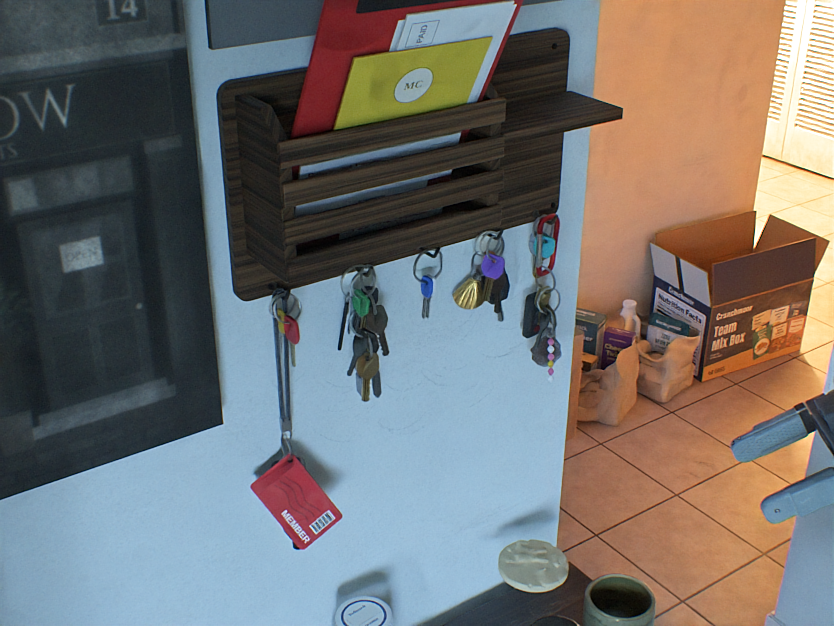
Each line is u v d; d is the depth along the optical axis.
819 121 5.135
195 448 1.008
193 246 0.882
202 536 1.056
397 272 1.069
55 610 0.986
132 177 0.826
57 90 0.766
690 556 2.671
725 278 3.303
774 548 2.700
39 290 0.818
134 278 0.862
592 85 1.126
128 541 1.005
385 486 1.181
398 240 0.931
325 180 0.862
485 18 0.847
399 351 1.113
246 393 1.018
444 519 1.263
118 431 0.910
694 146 3.480
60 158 0.787
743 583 2.580
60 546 0.962
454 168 0.937
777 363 3.550
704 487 2.931
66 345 0.849
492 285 1.090
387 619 1.136
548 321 1.150
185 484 1.018
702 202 3.621
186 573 1.062
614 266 3.480
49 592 0.975
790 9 5.090
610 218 3.377
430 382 1.158
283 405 1.015
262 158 0.860
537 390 1.270
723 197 3.679
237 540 1.085
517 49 1.030
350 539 1.182
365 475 1.156
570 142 1.140
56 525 0.951
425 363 1.142
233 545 1.084
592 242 3.371
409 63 0.839
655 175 3.423
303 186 0.852
